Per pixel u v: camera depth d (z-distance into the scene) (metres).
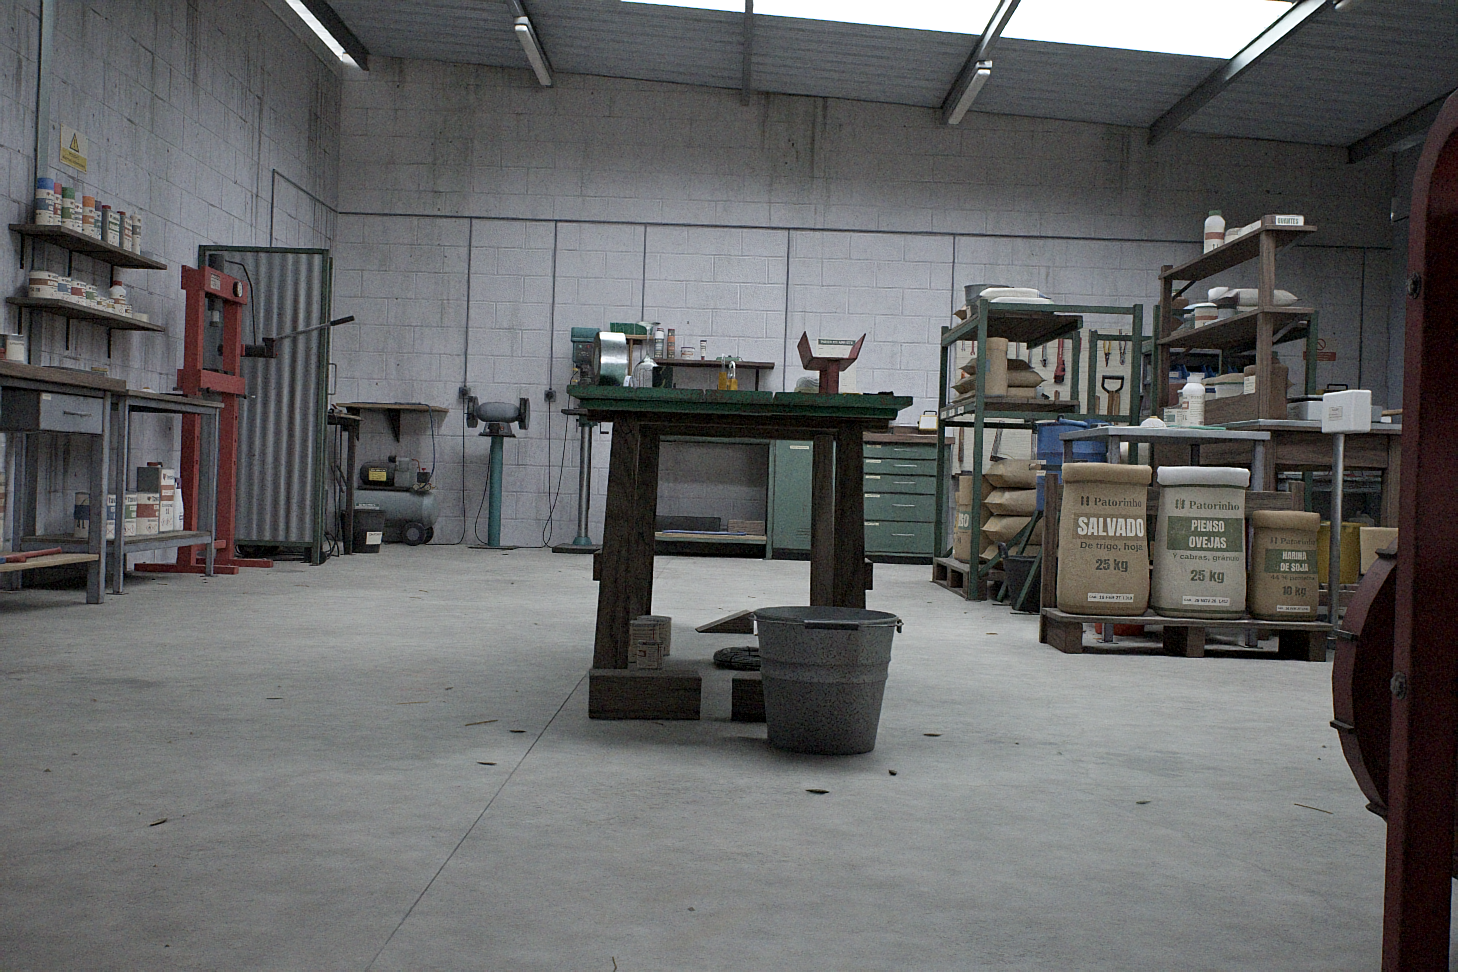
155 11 7.203
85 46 6.451
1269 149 10.555
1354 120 9.927
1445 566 1.547
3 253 5.797
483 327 10.569
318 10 9.315
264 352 7.681
